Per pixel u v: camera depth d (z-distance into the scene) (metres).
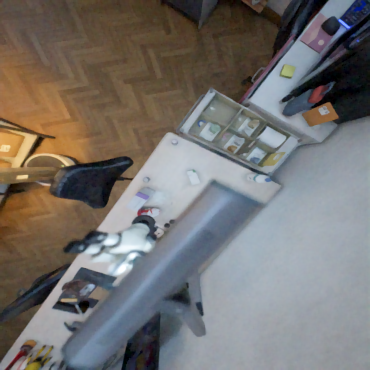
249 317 0.562
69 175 0.579
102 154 1.644
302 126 0.800
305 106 0.654
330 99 0.666
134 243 0.375
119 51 1.410
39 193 1.704
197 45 1.444
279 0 1.277
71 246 0.317
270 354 0.444
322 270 0.470
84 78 1.446
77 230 1.860
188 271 0.231
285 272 0.559
